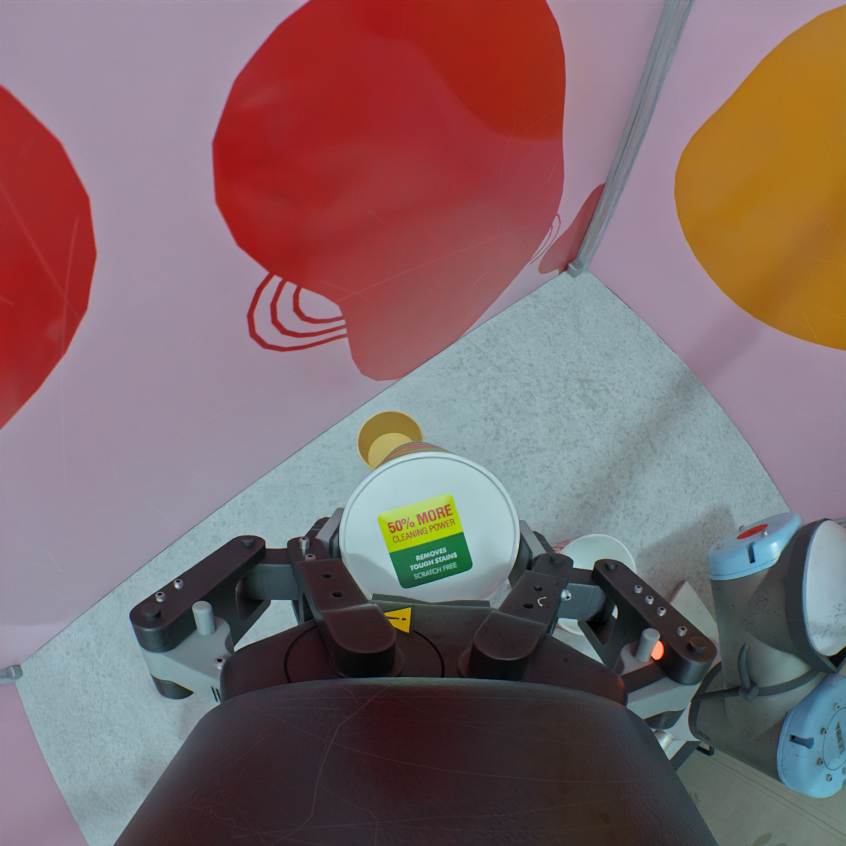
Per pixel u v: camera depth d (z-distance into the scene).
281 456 0.373
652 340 0.442
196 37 0.066
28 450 0.136
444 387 0.415
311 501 0.366
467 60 0.138
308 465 0.382
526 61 0.152
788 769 0.071
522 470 0.375
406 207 0.219
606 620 0.097
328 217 0.189
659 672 0.055
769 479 0.349
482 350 0.434
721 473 0.360
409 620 0.077
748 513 0.334
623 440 0.384
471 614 0.080
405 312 0.321
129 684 0.266
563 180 0.297
